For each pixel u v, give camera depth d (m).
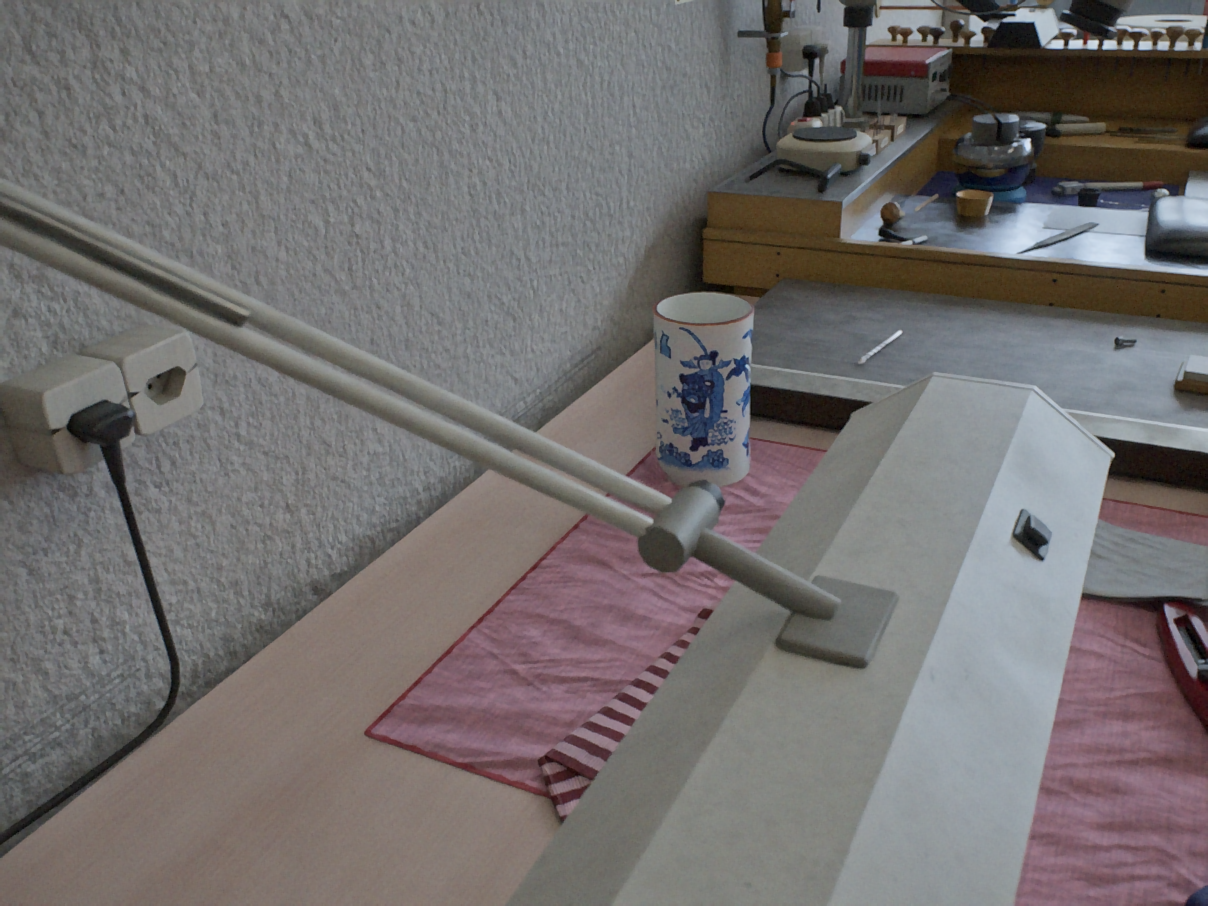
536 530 1.071
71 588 0.809
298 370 0.473
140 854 0.718
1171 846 0.691
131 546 0.852
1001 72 2.299
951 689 0.493
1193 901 0.637
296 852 0.715
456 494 1.257
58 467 0.735
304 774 0.779
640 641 0.903
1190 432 1.106
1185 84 2.162
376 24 1.003
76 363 0.758
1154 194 1.872
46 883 0.699
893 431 0.716
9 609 0.766
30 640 0.785
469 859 0.704
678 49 1.587
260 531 0.978
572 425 1.283
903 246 1.554
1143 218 1.684
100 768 0.791
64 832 0.738
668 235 1.667
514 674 0.870
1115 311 1.459
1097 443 0.753
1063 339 1.344
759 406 1.262
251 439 0.949
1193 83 2.155
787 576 0.525
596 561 1.014
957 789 0.451
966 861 0.427
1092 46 2.151
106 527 0.828
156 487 0.864
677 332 1.064
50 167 0.738
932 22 3.015
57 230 0.440
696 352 1.066
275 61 0.901
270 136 0.910
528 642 0.907
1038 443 0.706
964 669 0.507
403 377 0.500
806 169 1.652
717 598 0.954
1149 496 1.085
